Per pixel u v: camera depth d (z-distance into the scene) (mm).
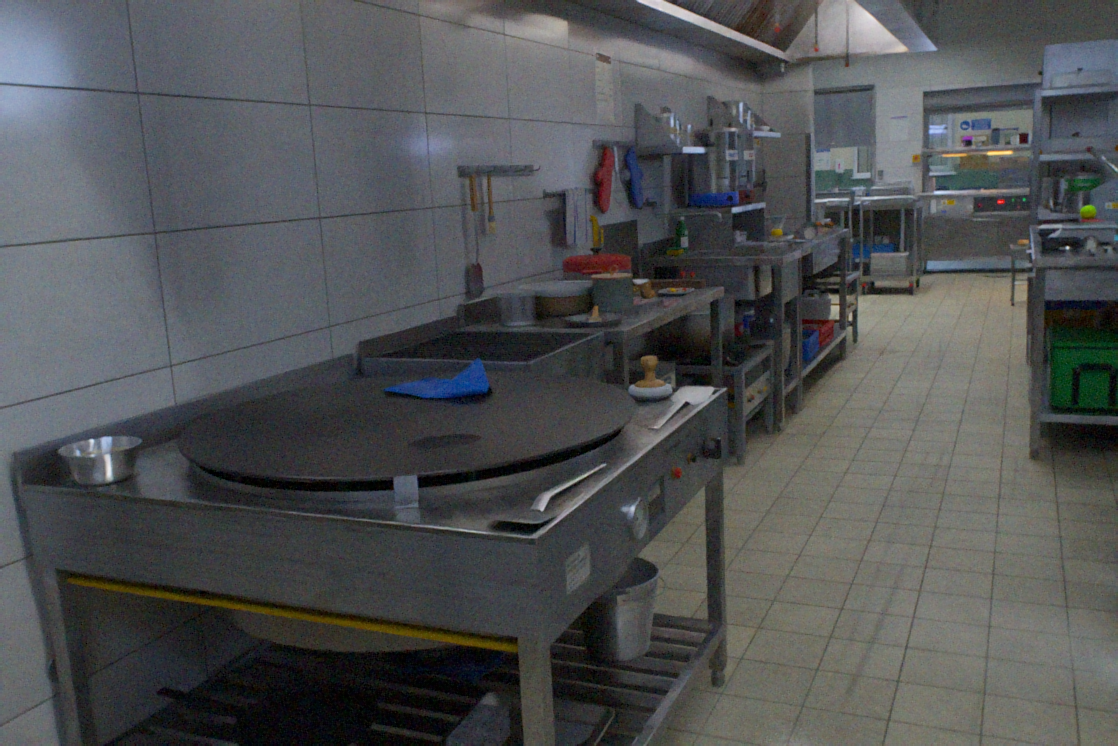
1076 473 4203
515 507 1713
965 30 11562
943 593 3111
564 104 4307
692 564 3438
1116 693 2487
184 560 1827
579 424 2051
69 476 2047
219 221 2478
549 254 4216
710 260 5070
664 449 2070
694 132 5541
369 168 3039
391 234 3155
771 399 5020
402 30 3177
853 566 3352
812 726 2409
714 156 5522
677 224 5599
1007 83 11494
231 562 1783
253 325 2599
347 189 2943
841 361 6835
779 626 2941
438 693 2314
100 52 2145
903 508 3886
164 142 2312
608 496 1792
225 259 2500
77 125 2098
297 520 1705
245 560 1769
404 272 3228
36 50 2006
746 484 4278
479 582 1583
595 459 1978
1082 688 2518
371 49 3030
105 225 2170
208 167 2439
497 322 3589
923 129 12051
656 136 5066
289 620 1876
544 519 1602
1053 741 2297
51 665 2072
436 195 3390
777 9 4726
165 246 2324
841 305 6834
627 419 2073
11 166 1964
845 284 6798
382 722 2190
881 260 10092
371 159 3047
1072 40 11164
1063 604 2991
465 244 3577
